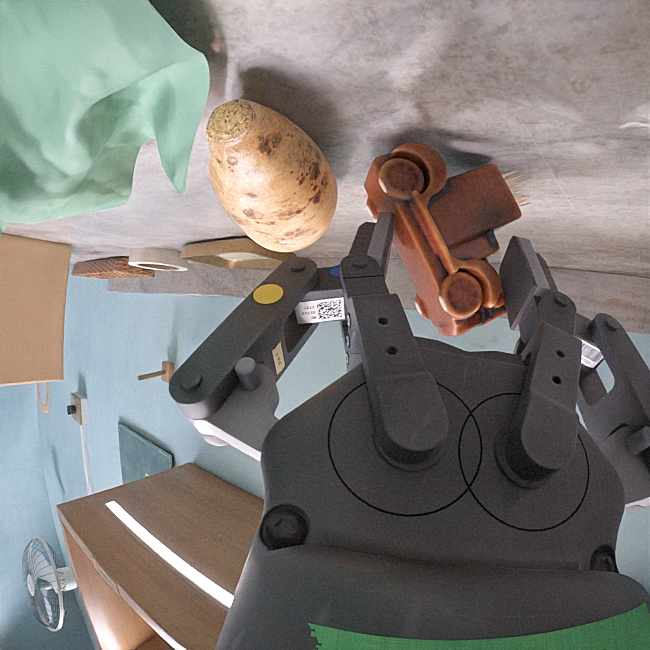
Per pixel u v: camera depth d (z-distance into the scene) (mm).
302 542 50
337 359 427
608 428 71
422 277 130
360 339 72
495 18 51
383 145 128
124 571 263
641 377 65
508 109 86
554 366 64
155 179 176
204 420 71
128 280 663
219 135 83
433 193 113
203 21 61
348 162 148
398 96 92
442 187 113
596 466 52
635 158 85
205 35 66
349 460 58
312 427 63
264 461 60
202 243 356
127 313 696
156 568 283
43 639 1031
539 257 112
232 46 72
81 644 1229
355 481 55
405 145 111
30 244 334
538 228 192
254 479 498
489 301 114
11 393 1102
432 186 111
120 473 741
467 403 65
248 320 82
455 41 62
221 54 75
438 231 112
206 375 71
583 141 89
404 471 56
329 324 433
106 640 353
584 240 191
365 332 72
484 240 120
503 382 69
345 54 74
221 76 86
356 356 92
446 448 59
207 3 54
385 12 57
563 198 140
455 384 69
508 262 120
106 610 366
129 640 394
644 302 237
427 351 76
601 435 74
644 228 141
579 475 51
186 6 54
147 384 649
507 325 327
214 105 103
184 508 417
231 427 70
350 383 70
